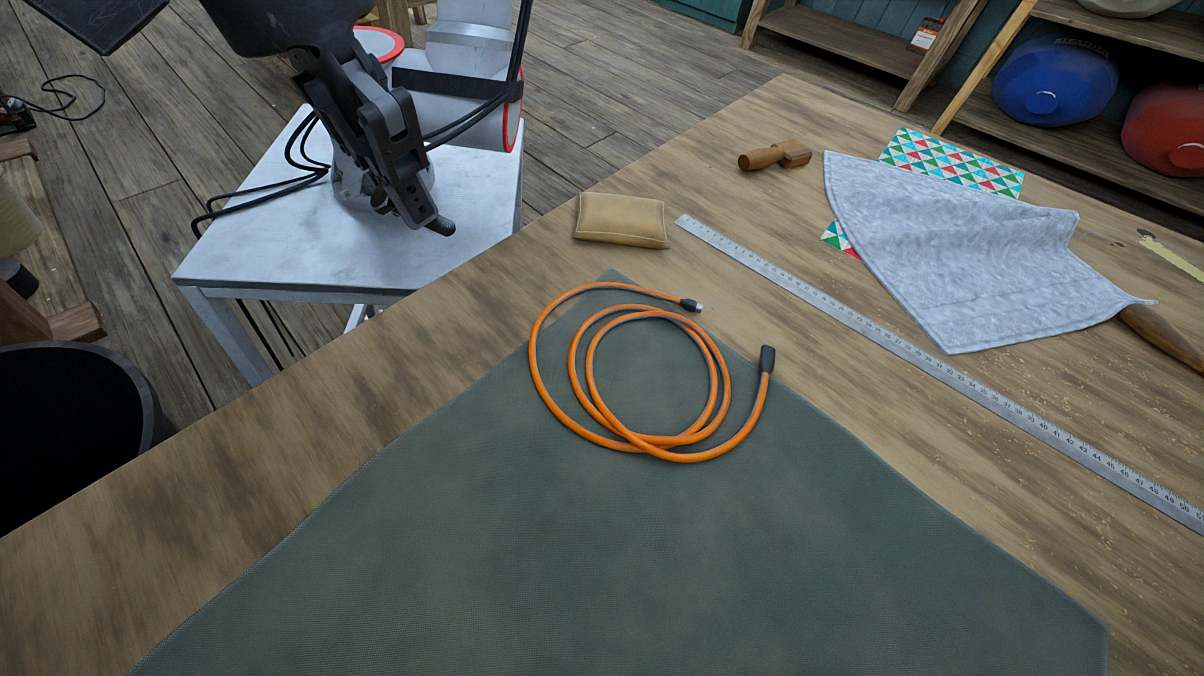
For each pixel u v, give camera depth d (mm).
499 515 365
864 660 318
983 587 354
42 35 2491
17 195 1422
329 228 656
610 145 2144
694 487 389
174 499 357
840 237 624
